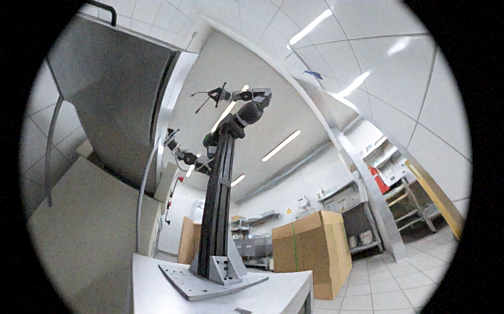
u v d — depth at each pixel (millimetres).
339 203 1884
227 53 1266
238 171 3576
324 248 633
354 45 99
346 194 1817
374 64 92
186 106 1987
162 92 161
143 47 80
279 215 3194
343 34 96
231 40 1080
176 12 268
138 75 117
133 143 295
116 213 288
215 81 1663
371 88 159
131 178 487
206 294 100
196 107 2034
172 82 163
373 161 1423
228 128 584
